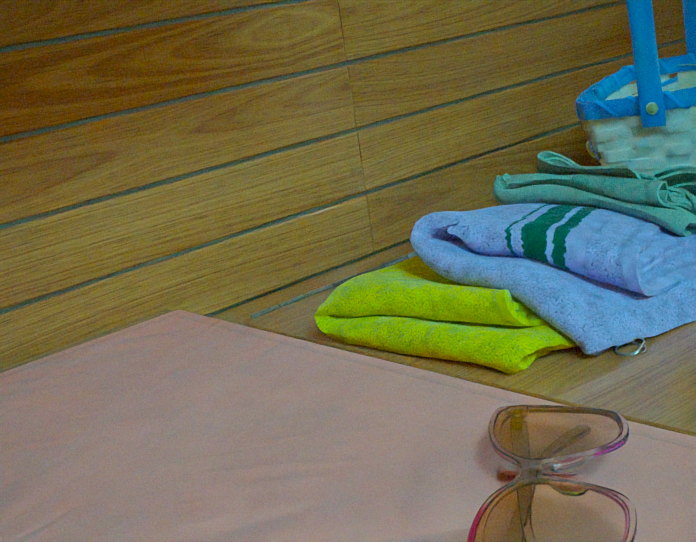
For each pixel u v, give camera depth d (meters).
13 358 0.721
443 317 0.655
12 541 0.459
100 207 0.745
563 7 1.041
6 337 0.715
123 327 0.760
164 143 0.770
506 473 0.434
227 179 0.812
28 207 0.709
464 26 0.954
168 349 0.690
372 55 0.889
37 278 0.722
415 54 0.920
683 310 0.637
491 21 0.976
